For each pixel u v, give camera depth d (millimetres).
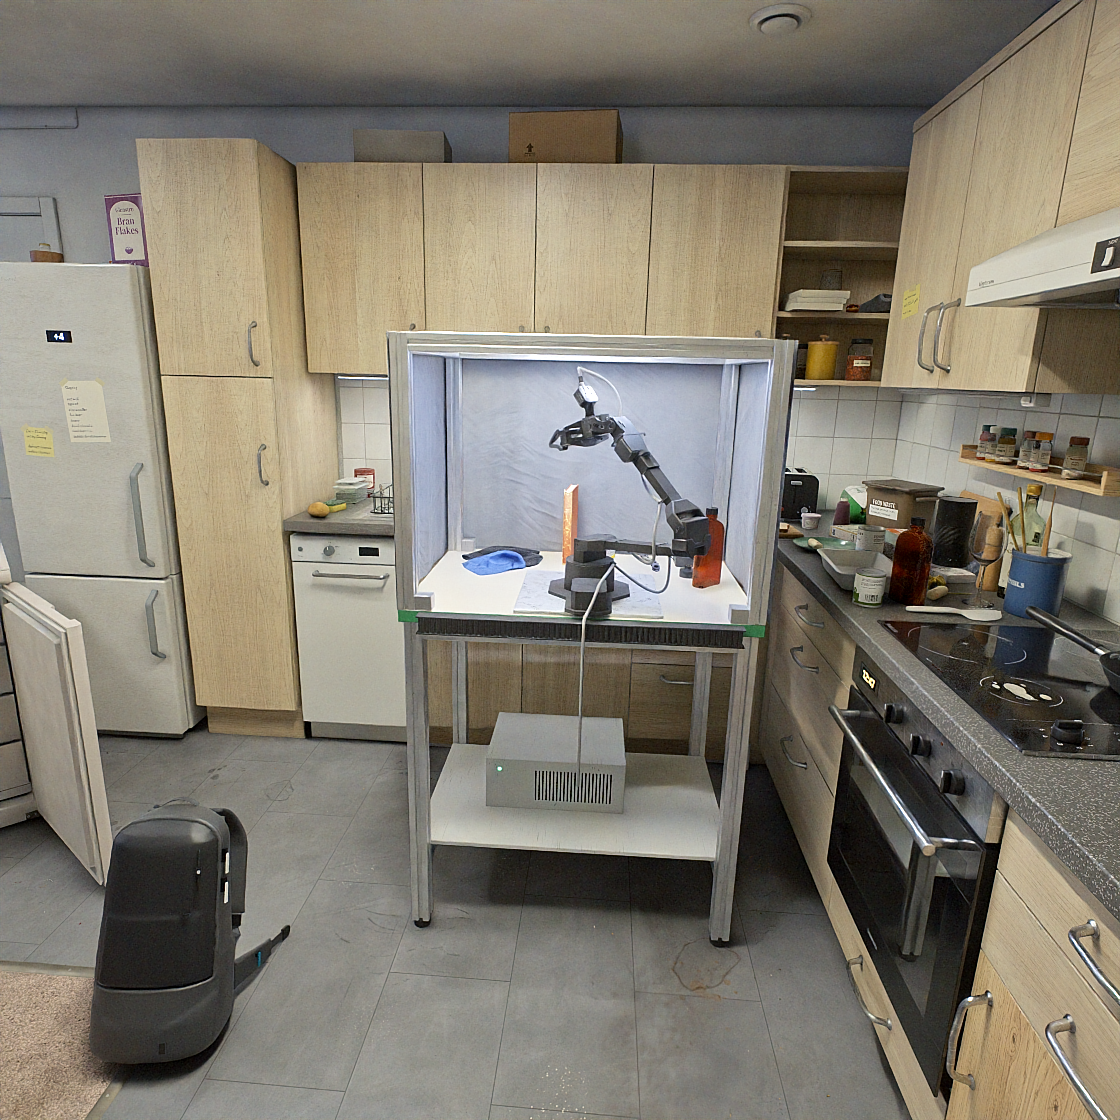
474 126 2719
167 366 2441
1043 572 1600
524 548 2196
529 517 2217
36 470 2529
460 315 2571
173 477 2536
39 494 2550
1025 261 1225
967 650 1417
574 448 2158
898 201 2659
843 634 1761
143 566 2589
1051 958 930
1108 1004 826
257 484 2520
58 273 2356
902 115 2608
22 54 2341
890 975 1363
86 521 2562
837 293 2439
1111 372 1442
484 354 2061
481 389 2130
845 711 1576
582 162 2443
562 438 1693
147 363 2470
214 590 2631
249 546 2579
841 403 2861
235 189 2287
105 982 1457
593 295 2522
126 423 2463
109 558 2591
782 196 2403
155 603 2621
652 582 1891
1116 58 1232
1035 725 1110
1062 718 1135
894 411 2854
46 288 2371
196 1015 1467
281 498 2541
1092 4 1301
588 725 2176
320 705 2714
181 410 2475
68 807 1984
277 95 2639
